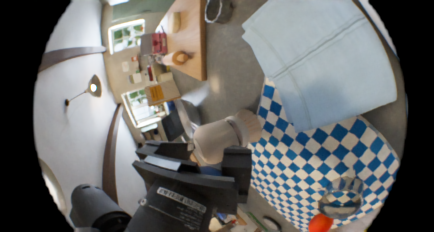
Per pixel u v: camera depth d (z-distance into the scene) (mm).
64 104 417
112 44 1836
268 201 250
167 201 56
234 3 144
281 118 164
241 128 189
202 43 263
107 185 821
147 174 80
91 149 891
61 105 354
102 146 1252
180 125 725
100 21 1010
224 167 82
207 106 389
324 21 53
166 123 771
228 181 65
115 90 2422
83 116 867
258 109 201
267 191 244
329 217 65
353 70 51
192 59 327
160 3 1664
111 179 963
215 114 357
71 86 562
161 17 2147
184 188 68
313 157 126
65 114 432
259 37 131
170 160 86
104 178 882
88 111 1037
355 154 64
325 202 93
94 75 724
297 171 156
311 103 108
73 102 626
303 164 143
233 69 222
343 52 53
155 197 57
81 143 685
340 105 75
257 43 140
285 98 139
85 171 567
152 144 111
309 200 133
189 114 386
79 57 656
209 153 160
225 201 71
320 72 87
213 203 76
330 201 90
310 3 52
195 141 180
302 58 97
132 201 1334
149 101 596
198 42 263
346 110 68
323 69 82
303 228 137
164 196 59
